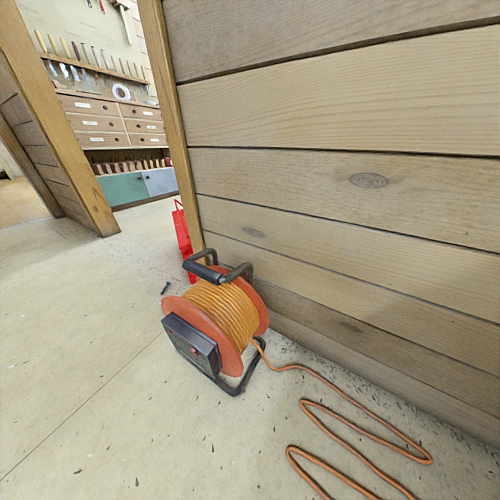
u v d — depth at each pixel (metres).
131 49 1.512
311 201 0.309
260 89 0.265
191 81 0.321
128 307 0.666
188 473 0.328
